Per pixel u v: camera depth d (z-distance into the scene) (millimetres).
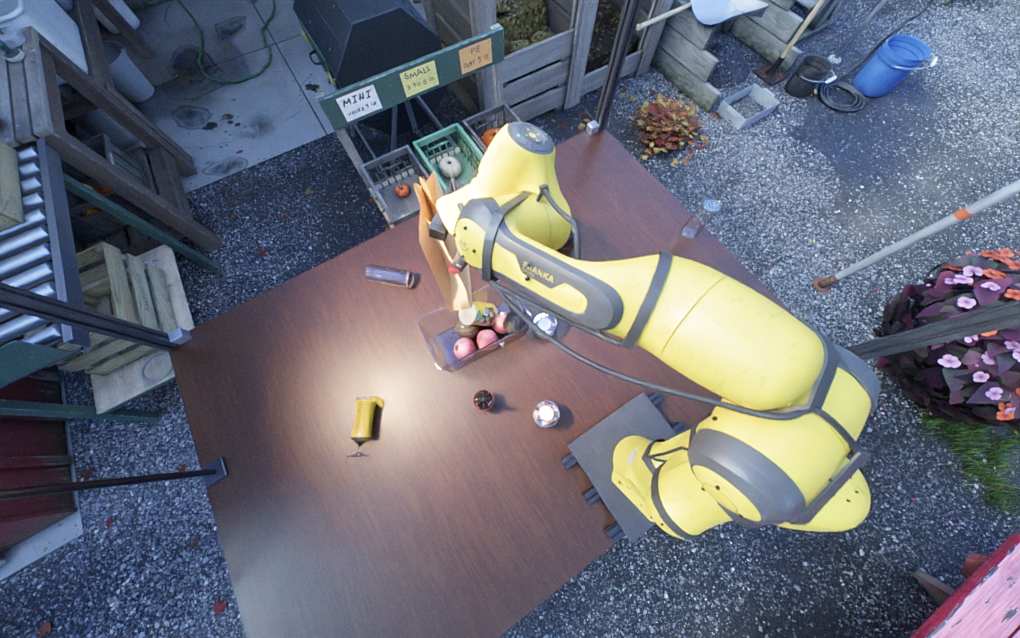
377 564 882
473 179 520
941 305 1399
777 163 2281
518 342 1096
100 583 1467
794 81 2442
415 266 1201
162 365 1522
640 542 1506
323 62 1579
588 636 1389
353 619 841
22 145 1308
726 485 311
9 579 1479
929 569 1457
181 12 2952
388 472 961
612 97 1295
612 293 326
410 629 833
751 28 2635
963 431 1640
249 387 1052
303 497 940
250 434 1002
